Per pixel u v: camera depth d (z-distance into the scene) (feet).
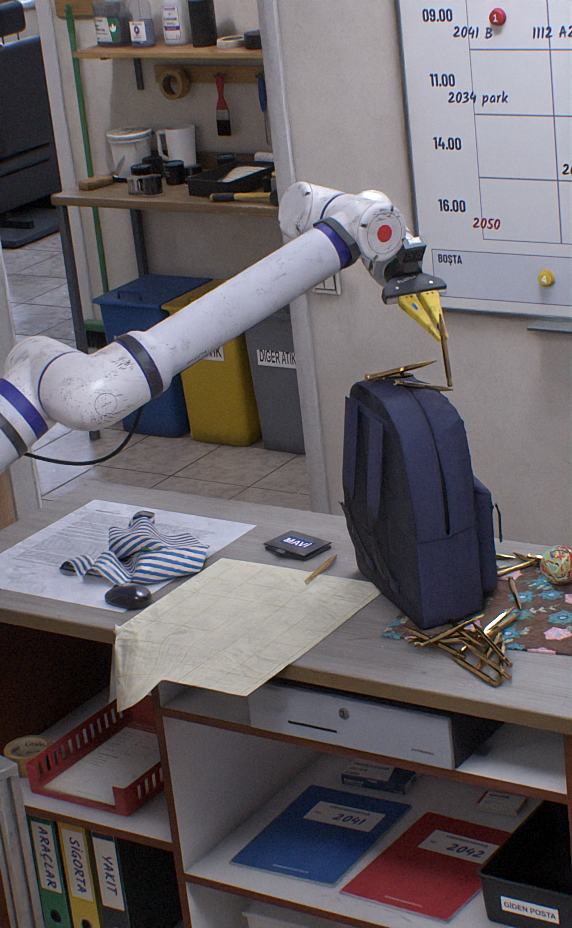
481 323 16.000
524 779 11.182
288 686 11.798
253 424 24.289
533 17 14.813
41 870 14.249
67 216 24.121
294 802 13.478
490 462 16.407
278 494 22.730
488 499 11.818
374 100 15.825
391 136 15.855
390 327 16.479
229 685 11.406
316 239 11.409
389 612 12.105
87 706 14.684
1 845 10.722
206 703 12.420
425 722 11.307
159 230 25.291
